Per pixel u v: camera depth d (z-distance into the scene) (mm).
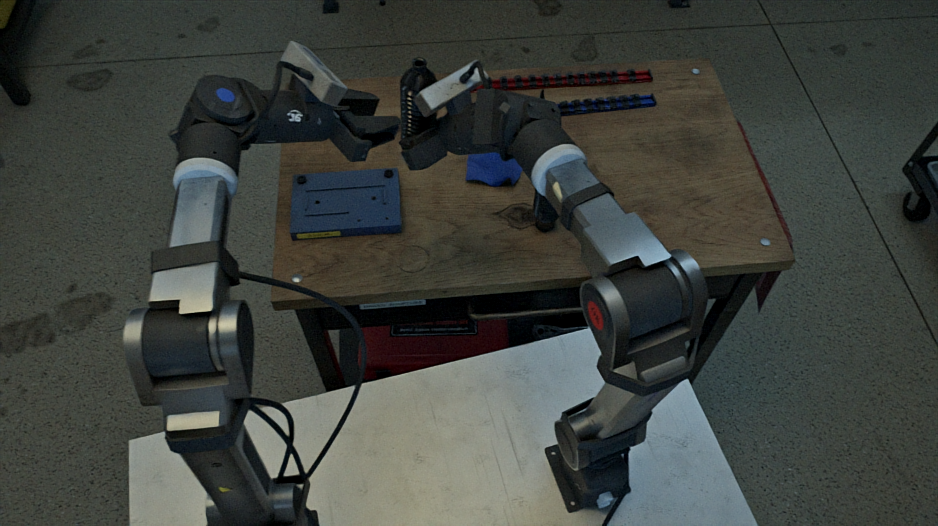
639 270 606
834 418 1913
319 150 1280
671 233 1184
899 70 2706
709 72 1409
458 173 1253
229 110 703
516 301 1232
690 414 992
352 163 1263
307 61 761
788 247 1171
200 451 604
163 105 2554
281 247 1160
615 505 898
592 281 601
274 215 2280
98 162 2399
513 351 1044
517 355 1041
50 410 1901
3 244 2205
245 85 723
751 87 2641
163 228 2246
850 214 2308
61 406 1908
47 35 2766
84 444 1850
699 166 1269
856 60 2734
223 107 700
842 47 2777
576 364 1033
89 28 2792
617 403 686
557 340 1055
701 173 1259
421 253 1156
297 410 989
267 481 722
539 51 2740
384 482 934
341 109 859
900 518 1766
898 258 2212
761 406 1931
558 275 1135
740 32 2820
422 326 1628
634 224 628
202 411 595
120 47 2730
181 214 638
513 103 726
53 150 2427
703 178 1253
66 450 1841
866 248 2232
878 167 2425
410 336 1613
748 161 1277
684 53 2744
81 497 1774
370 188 1203
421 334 1616
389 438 968
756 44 2780
